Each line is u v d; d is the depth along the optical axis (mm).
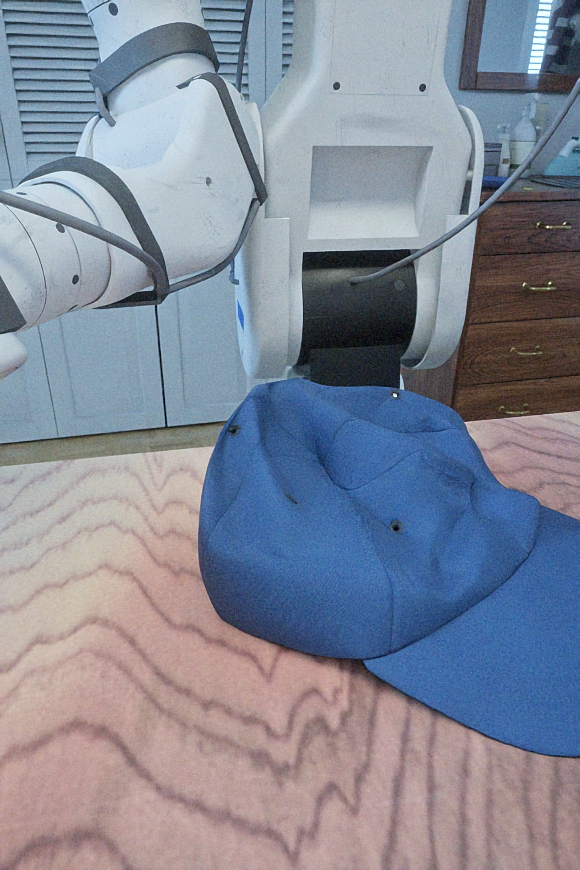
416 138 532
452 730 259
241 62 574
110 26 453
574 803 231
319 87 496
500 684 265
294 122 507
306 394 369
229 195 457
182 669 286
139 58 450
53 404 2110
